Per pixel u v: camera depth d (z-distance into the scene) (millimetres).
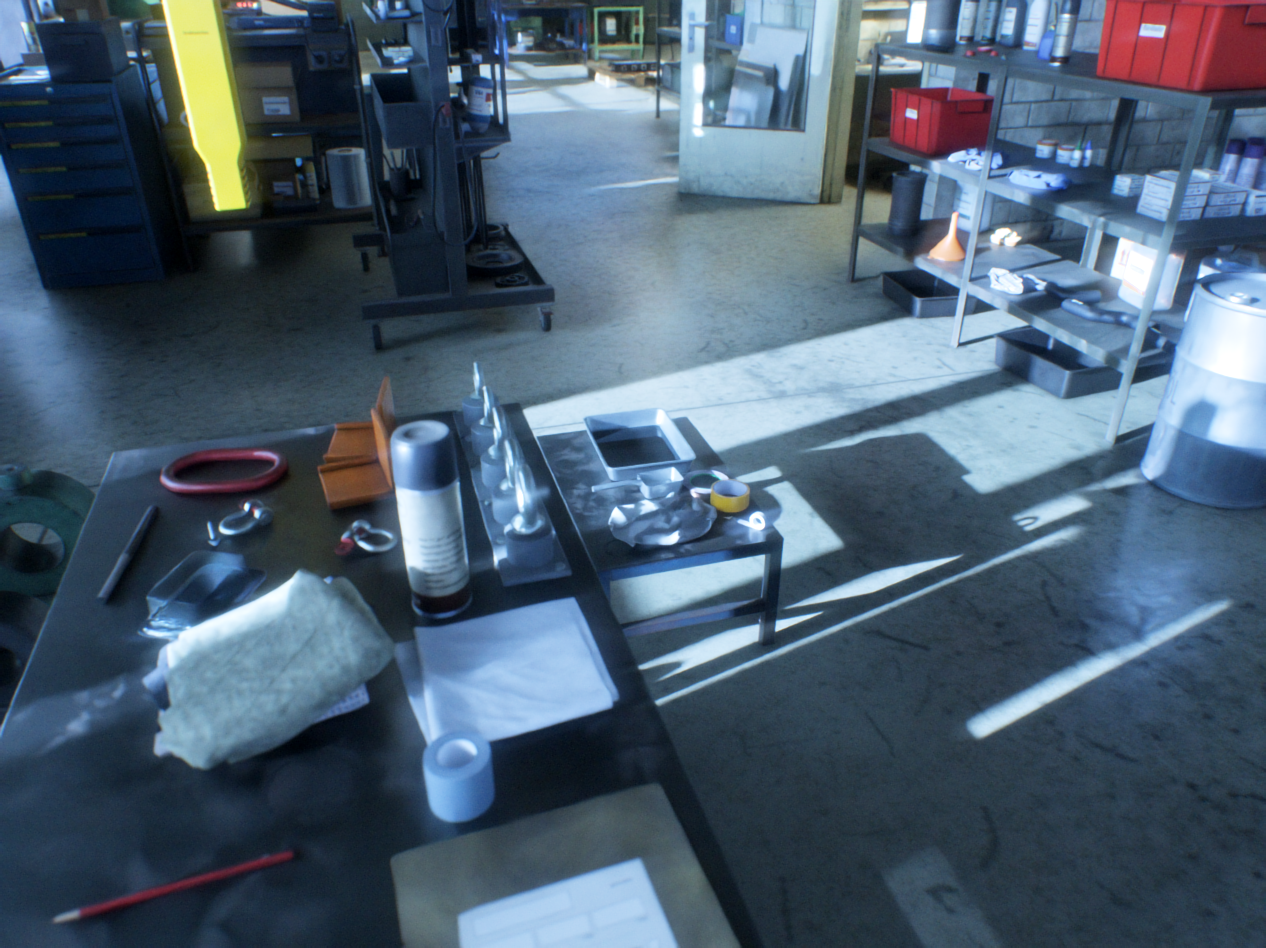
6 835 766
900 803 1796
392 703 899
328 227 5585
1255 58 2648
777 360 3747
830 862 1680
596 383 3551
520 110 9717
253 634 885
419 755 841
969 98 4081
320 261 4969
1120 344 3129
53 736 863
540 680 921
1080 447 3083
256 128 4590
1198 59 2624
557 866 735
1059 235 5271
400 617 1016
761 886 1637
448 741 788
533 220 5719
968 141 3934
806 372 3639
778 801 1801
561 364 3716
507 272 4220
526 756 840
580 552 1125
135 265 4636
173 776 820
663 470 2261
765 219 5725
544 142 8072
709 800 1803
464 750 795
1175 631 2248
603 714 886
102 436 3172
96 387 3531
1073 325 3289
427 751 778
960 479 2898
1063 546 2570
